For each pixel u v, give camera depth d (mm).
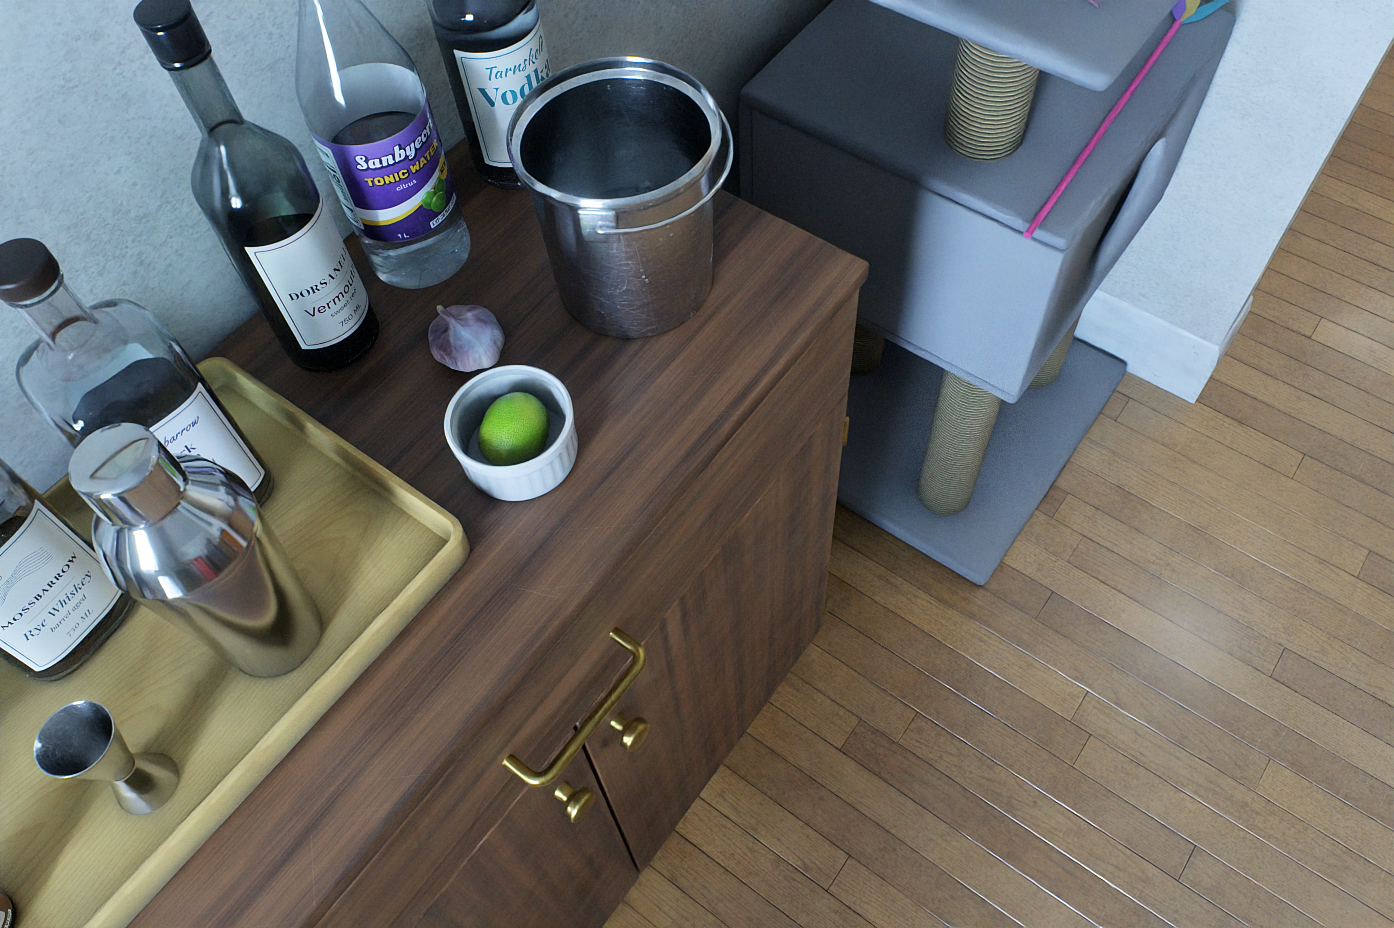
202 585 598
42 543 660
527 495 791
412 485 810
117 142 745
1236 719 1600
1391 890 1470
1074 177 1193
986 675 1651
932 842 1528
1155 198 1510
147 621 753
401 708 720
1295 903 1467
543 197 749
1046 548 1758
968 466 1636
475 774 762
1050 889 1489
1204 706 1612
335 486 803
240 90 803
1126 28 915
